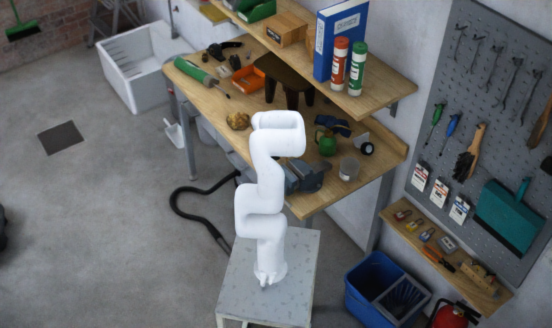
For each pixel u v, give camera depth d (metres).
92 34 4.479
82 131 3.793
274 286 1.897
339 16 1.925
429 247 2.272
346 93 2.057
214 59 2.857
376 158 2.327
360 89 2.024
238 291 1.883
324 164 2.214
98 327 2.725
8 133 3.784
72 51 4.517
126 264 3.001
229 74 2.743
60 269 2.974
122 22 4.722
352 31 2.020
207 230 3.172
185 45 3.988
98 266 2.990
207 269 2.979
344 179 2.229
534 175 1.753
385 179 2.447
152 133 3.773
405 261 2.725
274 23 2.278
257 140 1.586
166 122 3.772
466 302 2.333
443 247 2.265
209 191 3.249
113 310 2.795
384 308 2.488
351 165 2.201
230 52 2.903
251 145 1.589
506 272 2.072
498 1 1.616
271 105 2.583
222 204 3.313
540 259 1.915
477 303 2.087
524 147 1.744
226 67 2.766
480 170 1.967
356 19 1.991
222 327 1.906
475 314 2.207
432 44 1.935
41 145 3.692
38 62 4.410
